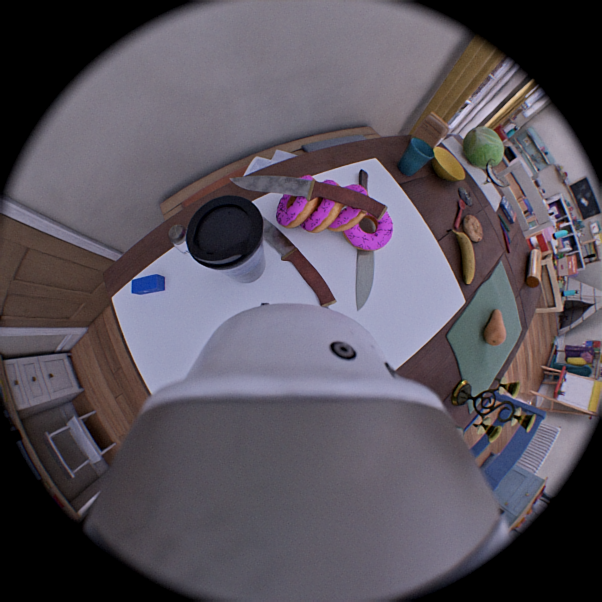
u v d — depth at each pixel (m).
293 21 0.160
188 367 0.308
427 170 0.421
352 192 0.254
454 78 0.358
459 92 0.434
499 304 0.403
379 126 0.836
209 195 0.346
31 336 0.401
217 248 0.184
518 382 0.219
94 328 0.918
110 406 0.870
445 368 0.363
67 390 0.652
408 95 0.586
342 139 0.709
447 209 0.411
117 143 0.283
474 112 0.875
